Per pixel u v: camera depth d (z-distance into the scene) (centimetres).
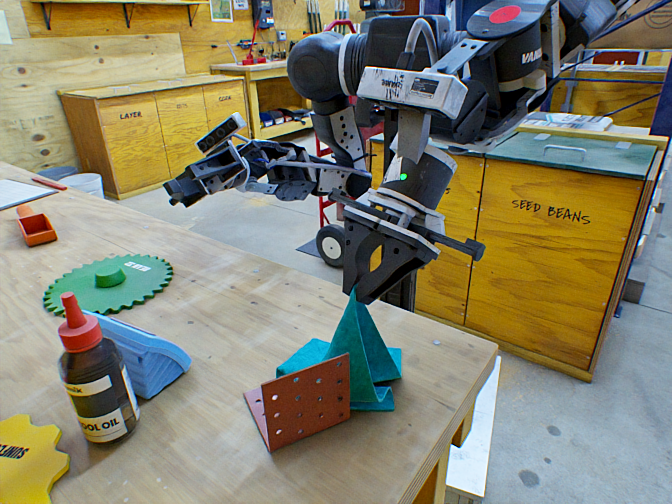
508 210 161.9
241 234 297.5
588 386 165.9
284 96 567.3
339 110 78.8
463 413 45.2
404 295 87.8
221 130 72.6
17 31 329.9
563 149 158.6
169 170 395.3
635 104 375.8
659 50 166.8
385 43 66.3
